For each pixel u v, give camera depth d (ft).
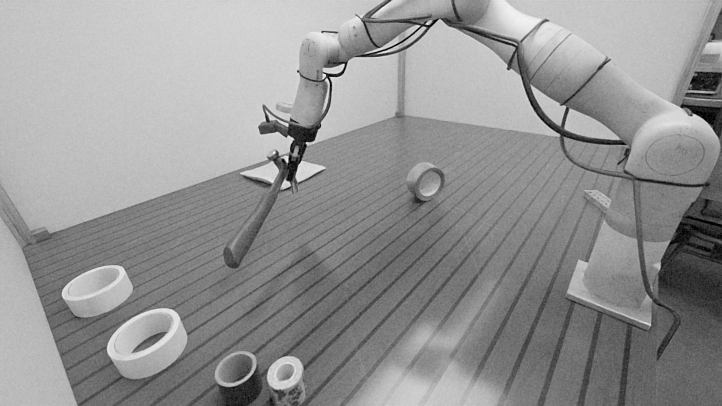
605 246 1.811
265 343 1.761
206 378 1.589
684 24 3.687
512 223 2.772
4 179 2.567
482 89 5.429
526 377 1.539
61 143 2.770
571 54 1.586
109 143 3.030
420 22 1.888
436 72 5.844
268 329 1.845
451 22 1.846
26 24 2.435
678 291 5.564
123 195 3.235
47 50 2.556
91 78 2.806
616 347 1.667
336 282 2.180
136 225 2.956
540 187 3.386
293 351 1.710
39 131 2.646
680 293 5.522
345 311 1.947
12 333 1.166
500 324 1.822
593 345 1.682
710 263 6.185
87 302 1.926
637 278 1.751
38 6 2.457
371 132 5.533
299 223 2.891
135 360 1.540
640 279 1.753
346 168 4.060
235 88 3.828
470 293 2.046
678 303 5.325
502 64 5.083
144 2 2.945
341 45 2.177
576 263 2.273
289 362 1.474
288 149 4.692
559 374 1.547
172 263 2.428
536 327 1.796
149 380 1.590
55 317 1.982
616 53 4.159
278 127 2.575
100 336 1.840
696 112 7.412
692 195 1.482
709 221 4.815
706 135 1.368
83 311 1.946
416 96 6.299
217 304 2.034
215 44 3.519
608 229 1.784
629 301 1.831
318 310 1.961
